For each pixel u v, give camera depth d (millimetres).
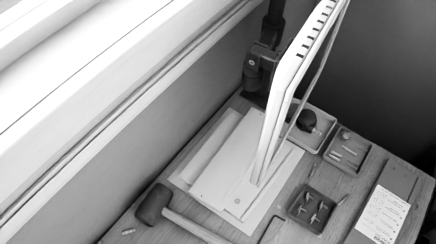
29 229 483
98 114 493
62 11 444
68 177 494
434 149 1258
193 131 852
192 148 836
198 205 751
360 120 1484
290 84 378
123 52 431
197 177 771
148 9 483
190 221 699
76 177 524
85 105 440
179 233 713
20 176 399
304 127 842
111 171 609
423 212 746
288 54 462
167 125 709
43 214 496
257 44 597
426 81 1137
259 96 928
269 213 744
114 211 704
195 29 578
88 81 402
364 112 1435
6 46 398
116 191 666
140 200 754
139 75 510
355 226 709
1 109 373
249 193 751
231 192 739
